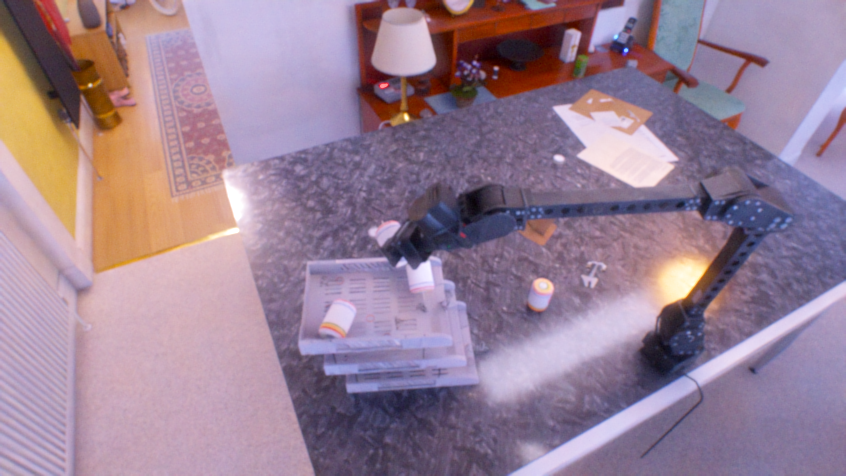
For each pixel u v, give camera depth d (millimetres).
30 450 1410
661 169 1677
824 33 2503
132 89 3690
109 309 2259
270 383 2015
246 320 2232
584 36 2452
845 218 1517
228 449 1821
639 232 1457
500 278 1324
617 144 1775
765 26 2766
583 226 1472
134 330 2181
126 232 2615
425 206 765
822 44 2528
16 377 1456
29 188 2030
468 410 1060
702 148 1772
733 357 1163
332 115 2349
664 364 1104
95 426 1869
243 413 1922
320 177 1616
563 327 1215
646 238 1440
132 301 2294
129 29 4469
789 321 1239
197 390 1986
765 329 1221
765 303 1275
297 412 1051
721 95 2771
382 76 2267
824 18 2481
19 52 2425
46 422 1550
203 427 1878
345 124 2419
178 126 3329
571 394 1090
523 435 1023
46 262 2140
